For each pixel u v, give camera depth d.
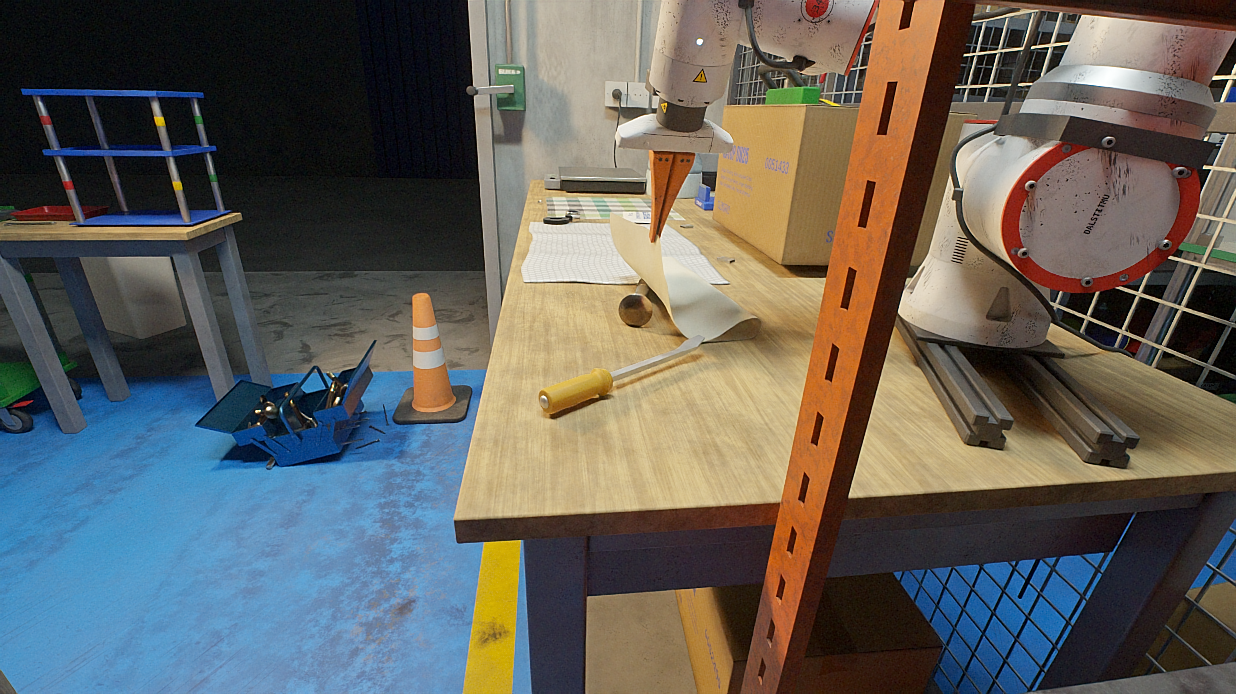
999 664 1.172
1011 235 0.395
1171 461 0.425
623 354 0.579
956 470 0.405
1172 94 0.338
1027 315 0.532
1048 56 0.750
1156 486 0.410
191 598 1.253
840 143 0.792
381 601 1.272
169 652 1.126
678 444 0.425
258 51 7.637
